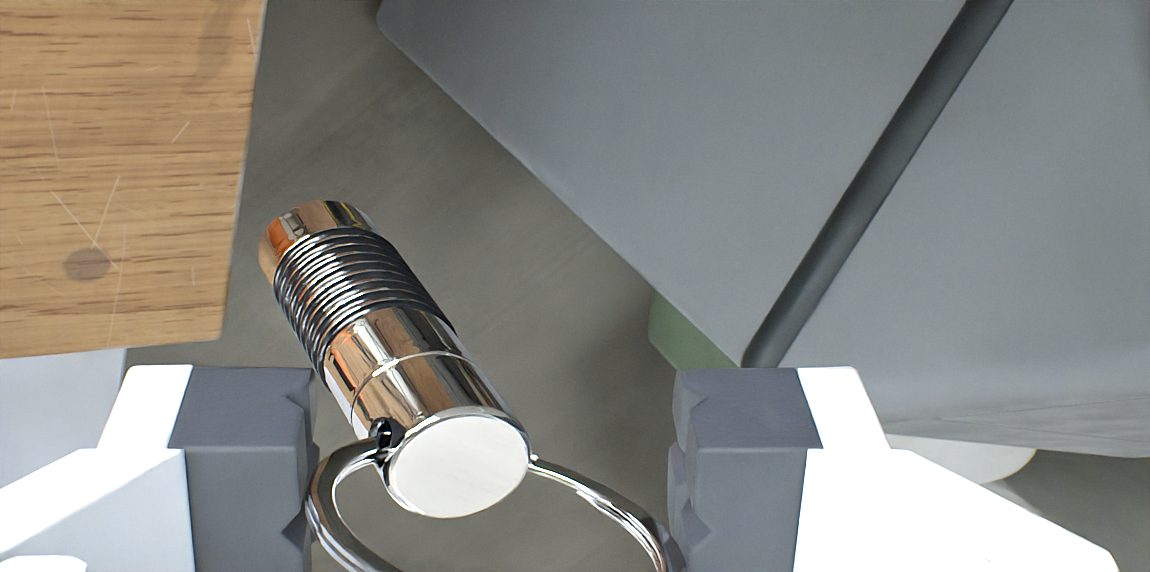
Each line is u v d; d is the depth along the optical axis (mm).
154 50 473
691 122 1179
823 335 1057
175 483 136
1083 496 1939
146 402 142
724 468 139
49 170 481
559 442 1978
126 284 514
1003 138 973
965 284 979
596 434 1996
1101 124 924
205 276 525
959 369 974
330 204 186
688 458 144
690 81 1186
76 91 471
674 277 1170
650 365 1966
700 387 147
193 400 143
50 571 118
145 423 139
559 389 1927
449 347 159
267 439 138
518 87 1341
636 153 1219
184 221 510
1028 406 973
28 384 715
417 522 1957
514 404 1911
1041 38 963
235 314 1676
